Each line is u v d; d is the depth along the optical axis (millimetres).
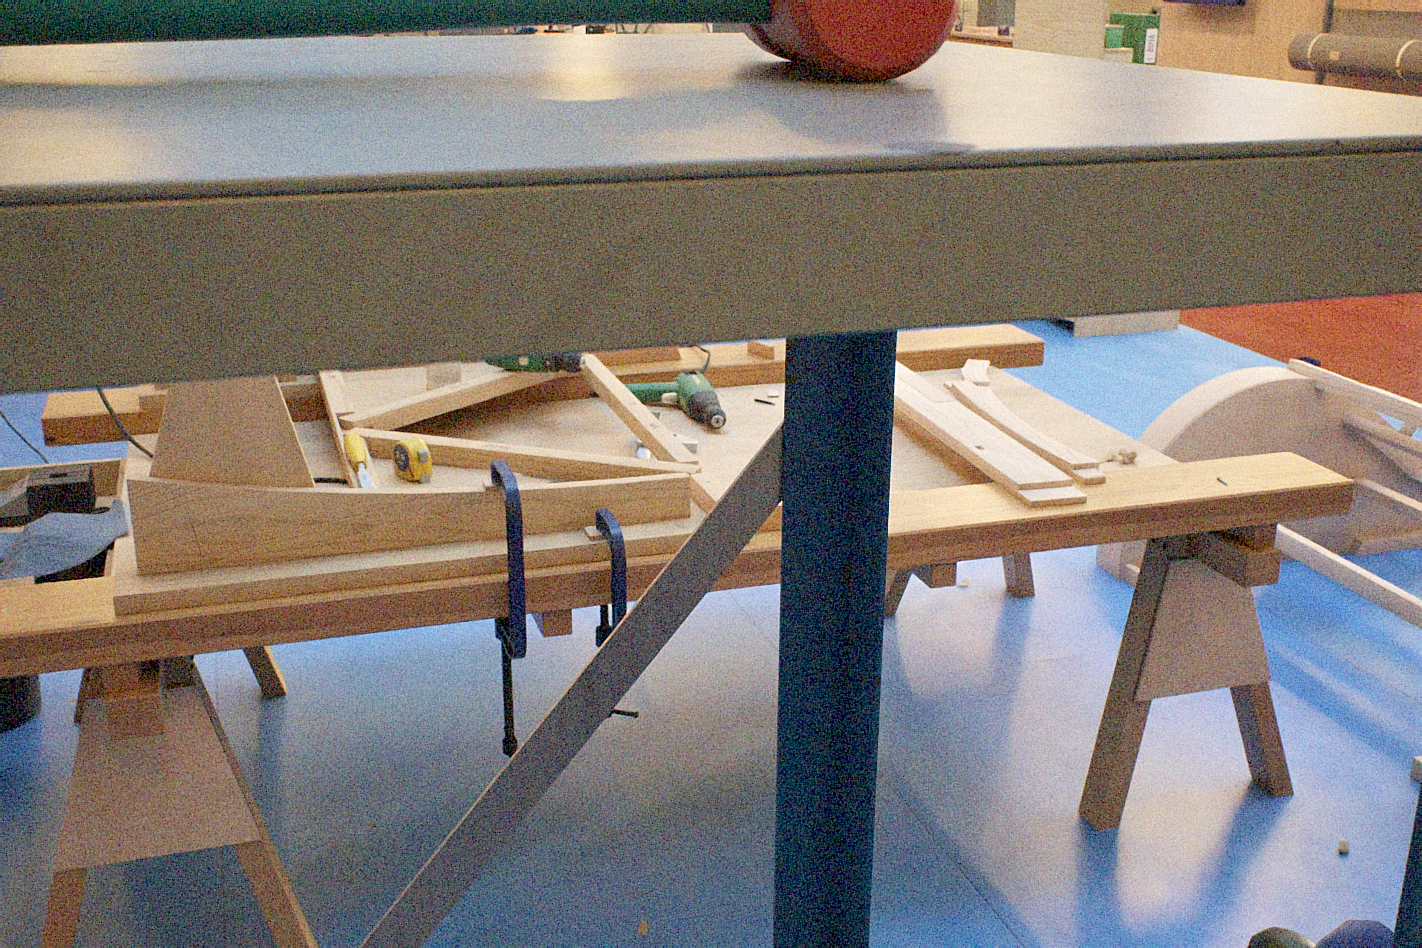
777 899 779
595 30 11981
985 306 262
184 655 2062
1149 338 6344
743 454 2871
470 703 3223
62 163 231
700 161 239
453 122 290
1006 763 2996
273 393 2097
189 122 288
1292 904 2554
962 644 3513
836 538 723
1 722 3080
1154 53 6355
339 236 226
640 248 240
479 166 230
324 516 2150
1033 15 6423
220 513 2104
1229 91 367
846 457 711
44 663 2005
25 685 3110
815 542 720
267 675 3223
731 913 2522
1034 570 3939
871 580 707
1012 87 375
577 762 2990
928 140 266
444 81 383
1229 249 274
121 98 334
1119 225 265
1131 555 3862
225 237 221
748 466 701
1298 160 273
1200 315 6757
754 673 3365
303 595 2106
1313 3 10170
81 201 214
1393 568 3965
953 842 2728
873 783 731
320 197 223
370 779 2925
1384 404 3639
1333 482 2584
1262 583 2586
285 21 388
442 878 719
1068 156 258
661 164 237
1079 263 265
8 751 3020
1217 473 2626
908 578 3631
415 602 2138
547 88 365
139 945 2432
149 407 2961
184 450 2084
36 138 262
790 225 247
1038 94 356
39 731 3098
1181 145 265
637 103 329
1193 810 2834
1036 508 2454
